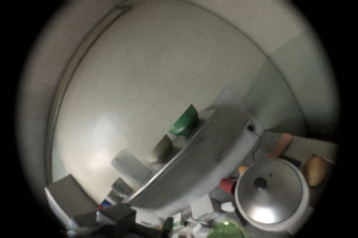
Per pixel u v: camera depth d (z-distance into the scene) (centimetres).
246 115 45.0
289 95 43.4
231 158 46.3
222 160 46.4
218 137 46.0
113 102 47.1
